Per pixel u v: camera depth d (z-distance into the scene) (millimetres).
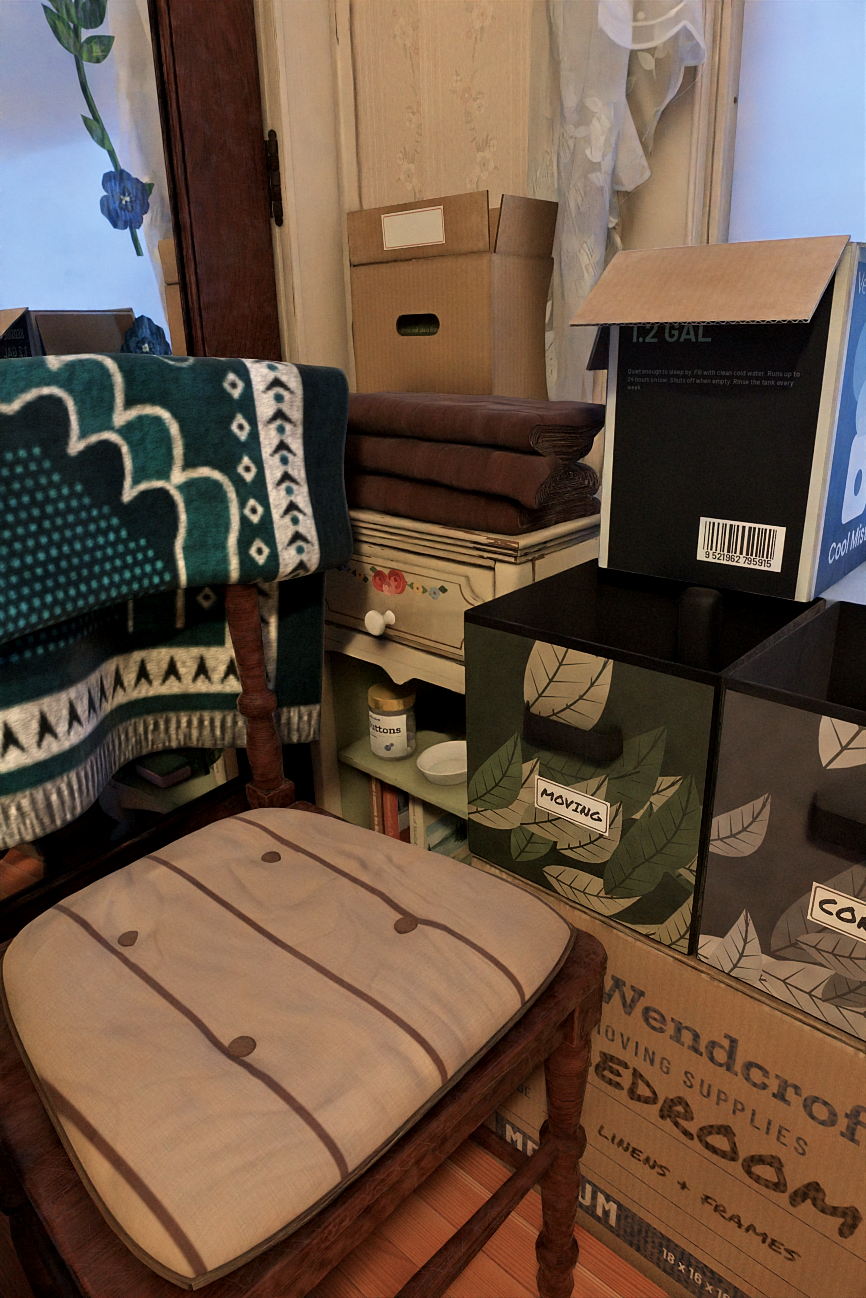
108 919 637
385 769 1161
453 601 917
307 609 901
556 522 879
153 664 853
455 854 1275
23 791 708
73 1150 481
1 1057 572
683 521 775
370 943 605
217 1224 423
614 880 714
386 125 1144
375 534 976
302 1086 488
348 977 572
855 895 567
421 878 672
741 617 796
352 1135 470
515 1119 911
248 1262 438
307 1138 461
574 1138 723
